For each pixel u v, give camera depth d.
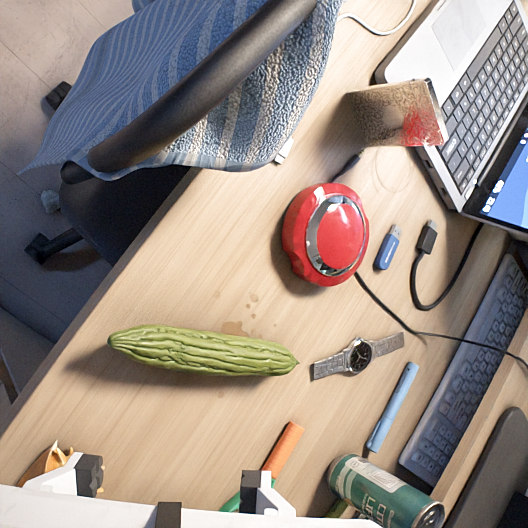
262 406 0.491
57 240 0.974
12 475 0.359
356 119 0.507
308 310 0.508
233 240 0.446
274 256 0.474
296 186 0.478
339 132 0.500
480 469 0.543
